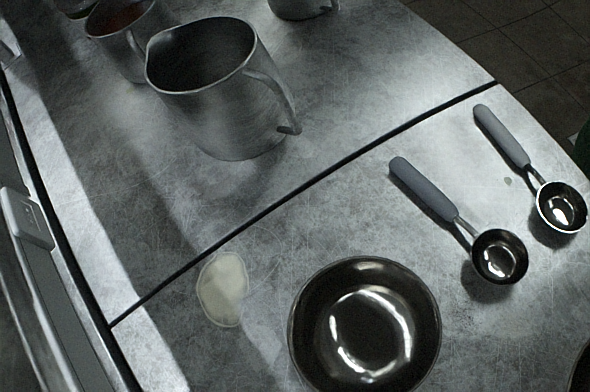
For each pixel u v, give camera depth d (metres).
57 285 0.574
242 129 0.650
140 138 0.773
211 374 0.724
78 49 0.832
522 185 0.655
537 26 1.515
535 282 0.647
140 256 0.756
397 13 0.703
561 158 0.644
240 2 0.763
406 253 0.682
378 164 0.696
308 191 0.713
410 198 0.685
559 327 0.638
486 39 1.556
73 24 0.846
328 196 0.707
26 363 0.293
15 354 0.295
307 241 0.709
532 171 0.629
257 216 0.729
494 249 0.658
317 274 0.632
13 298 0.303
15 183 0.591
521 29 1.528
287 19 0.737
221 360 0.722
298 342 0.654
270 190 0.723
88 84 0.812
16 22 0.889
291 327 0.639
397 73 0.698
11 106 0.880
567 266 0.639
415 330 0.661
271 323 0.712
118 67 0.728
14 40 0.883
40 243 0.576
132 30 0.623
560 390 0.634
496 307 0.656
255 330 0.715
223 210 0.735
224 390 0.719
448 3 1.591
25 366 0.293
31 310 0.318
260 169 0.728
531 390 0.642
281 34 0.740
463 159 0.673
